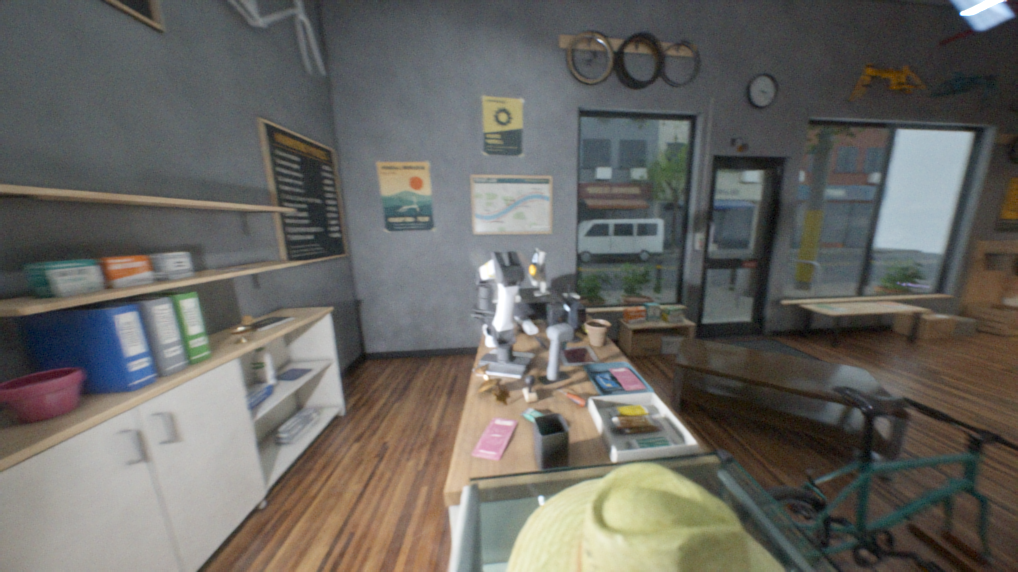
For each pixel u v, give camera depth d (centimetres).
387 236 303.1
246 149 185.2
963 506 151.5
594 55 295.5
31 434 82.8
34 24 102.7
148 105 134.9
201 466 121.6
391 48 273.1
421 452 189.8
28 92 101.0
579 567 37.4
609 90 303.3
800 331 386.8
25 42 100.6
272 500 157.0
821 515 106.4
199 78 157.8
